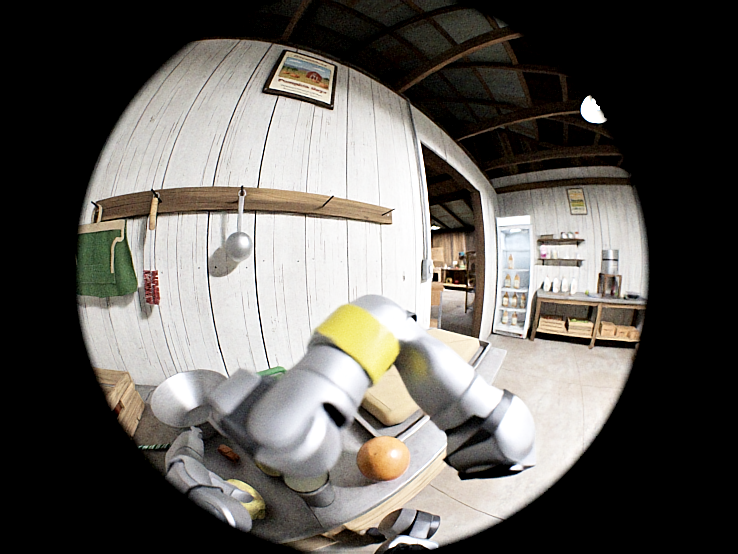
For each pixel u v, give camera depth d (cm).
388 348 13.1
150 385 23.3
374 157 80.4
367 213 76.3
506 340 206.9
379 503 12.9
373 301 18.0
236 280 48.7
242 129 43.3
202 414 25.3
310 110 58.1
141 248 26.7
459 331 273.9
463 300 489.4
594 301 98.1
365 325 13.5
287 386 8.7
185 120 27.7
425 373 13.4
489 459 6.1
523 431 6.5
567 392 64.2
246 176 47.9
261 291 53.8
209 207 40.2
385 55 147.9
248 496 7.3
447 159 130.6
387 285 87.5
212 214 42.5
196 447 8.5
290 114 53.2
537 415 64.4
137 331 24.3
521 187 215.3
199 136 33.7
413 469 19.8
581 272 140.2
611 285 85.7
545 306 198.3
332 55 162.5
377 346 12.6
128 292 20.6
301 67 48.6
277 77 43.7
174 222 34.3
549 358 126.1
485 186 208.3
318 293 66.7
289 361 59.3
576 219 139.9
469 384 11.9
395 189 89.5
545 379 98.1
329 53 155.4
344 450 26.2
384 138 84.4
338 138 68.1
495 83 110.0
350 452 25.7
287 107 51.8
